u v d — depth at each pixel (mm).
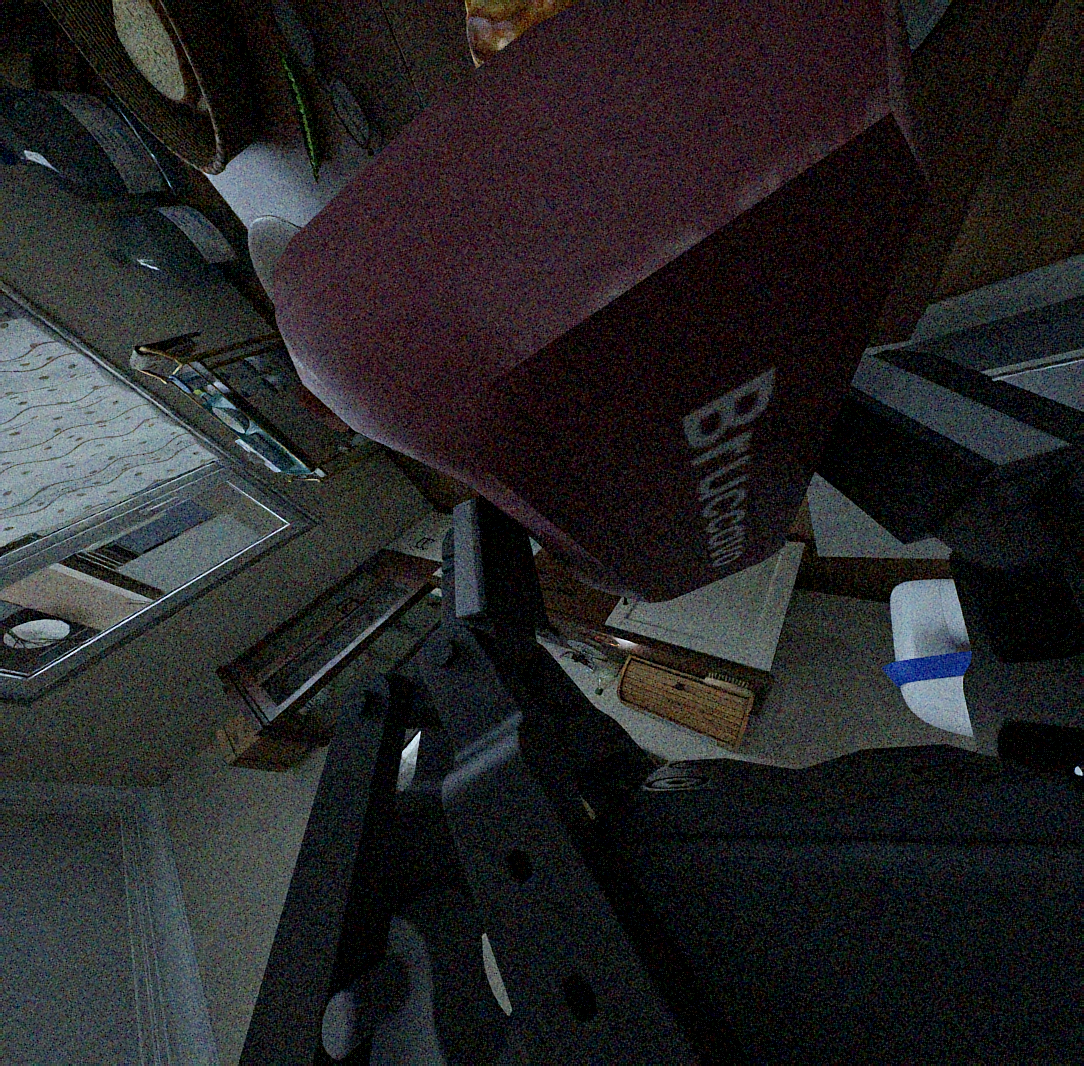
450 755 64
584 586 1454
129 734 1696
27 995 962
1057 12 459
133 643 1633
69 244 1263
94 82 1147
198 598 1801
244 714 1544
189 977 1140
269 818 1506
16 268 1195
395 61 318
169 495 1616
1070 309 504
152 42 354
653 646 1120
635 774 52
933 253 271
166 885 1399
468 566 63
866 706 1160
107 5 367
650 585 75
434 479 2468
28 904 1152
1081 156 529
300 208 483
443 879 51
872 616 1388
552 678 62
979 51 203
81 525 1452
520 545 81
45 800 1502
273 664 1789
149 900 1337
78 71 1140
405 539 2491
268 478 1887
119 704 1644
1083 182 545
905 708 1124
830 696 1215
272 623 2069
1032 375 352
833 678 1257
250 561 1938
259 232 463
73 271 1282
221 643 1898
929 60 211
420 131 53
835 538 629
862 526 583
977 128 222
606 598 1362
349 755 52
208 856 1456
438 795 59
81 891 1267
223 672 1857
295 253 58
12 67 1046
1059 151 533
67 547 1424
